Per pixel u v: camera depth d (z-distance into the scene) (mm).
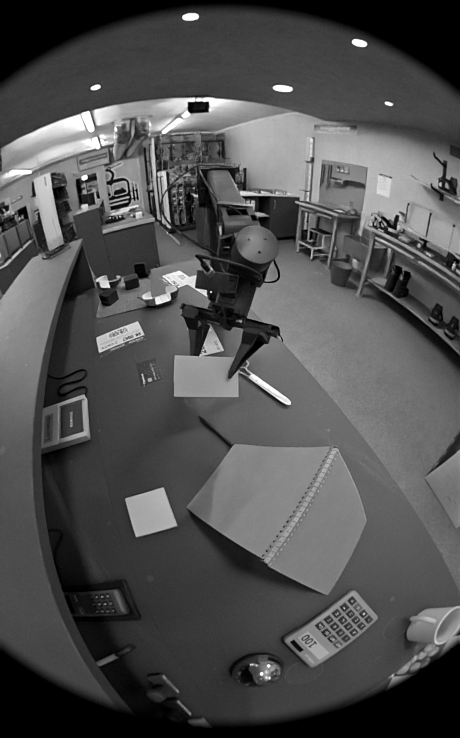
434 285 2005
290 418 509
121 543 325
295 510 219
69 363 640
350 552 287
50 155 2957
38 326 366
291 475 280
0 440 203
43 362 303
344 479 266
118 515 362
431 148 1078
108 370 617
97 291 952
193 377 376
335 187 2726
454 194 1137
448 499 881
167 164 4140
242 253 308
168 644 189
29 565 112
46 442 430
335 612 211
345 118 1707
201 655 175
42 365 297
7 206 3341
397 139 1393
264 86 1175
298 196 3469
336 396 1612
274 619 229
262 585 279
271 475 309
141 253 2244
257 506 272
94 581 262
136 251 2206
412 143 1255
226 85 1195
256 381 574
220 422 507
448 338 1776
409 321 2293
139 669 131
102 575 274
